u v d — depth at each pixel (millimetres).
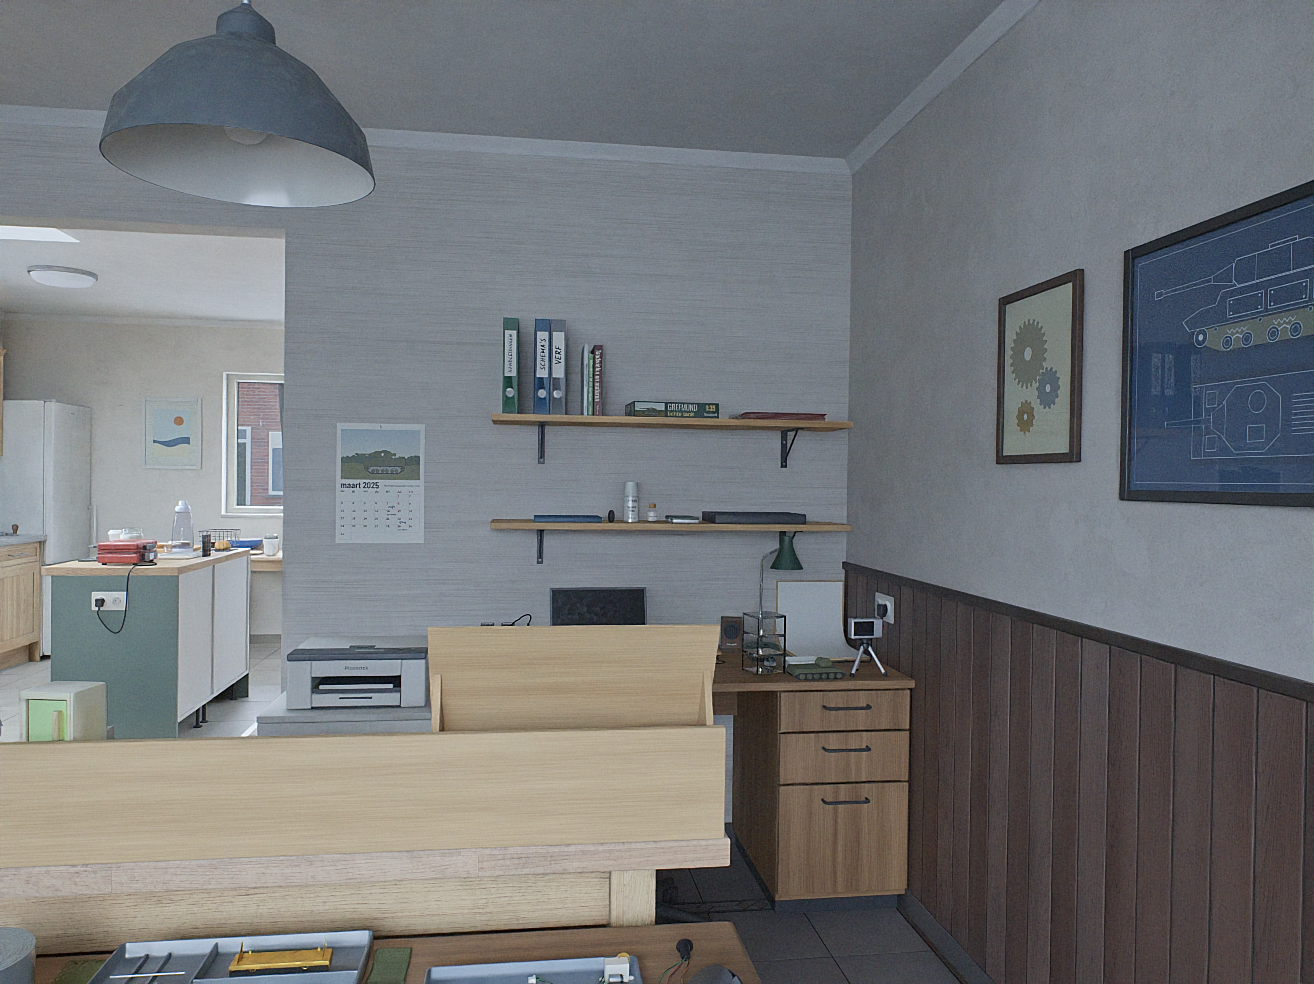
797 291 3483
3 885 1168
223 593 5165
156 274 5638
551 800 1263
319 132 1096
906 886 2901
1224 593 1623
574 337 3369
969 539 2551
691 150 3378
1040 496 2204
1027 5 2265
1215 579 1645
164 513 7300
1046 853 2149
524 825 1258
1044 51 2210
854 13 2384
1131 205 1886
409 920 1295
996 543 2406
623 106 2999
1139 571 1848
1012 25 2344
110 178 3144
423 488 3293
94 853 1183
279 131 1059
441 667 1353
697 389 3434
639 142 3318
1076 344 2037
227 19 1151
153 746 1191
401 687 2918
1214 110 1661
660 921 2842
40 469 6602
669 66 2704
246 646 5598
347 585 3268
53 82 2875
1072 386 2048
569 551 3376
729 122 3121
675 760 1286
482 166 3315
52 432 6612
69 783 1177
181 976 1102
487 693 1386
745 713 3269
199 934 1257
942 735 2686
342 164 1306
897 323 3062
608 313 3385
